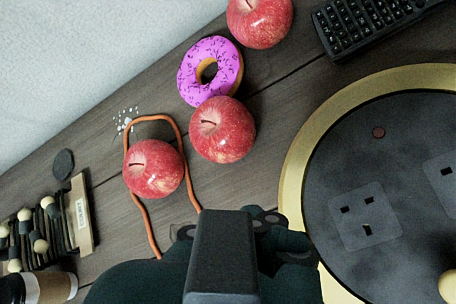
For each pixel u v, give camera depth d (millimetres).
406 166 266
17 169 701
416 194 259
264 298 85
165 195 444
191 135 391
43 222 568
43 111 583
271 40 399
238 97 449
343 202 286
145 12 455
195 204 445
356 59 377
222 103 377
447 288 212
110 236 524
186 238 156
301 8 425
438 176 254
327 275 281
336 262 280
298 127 398
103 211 543
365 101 292
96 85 563
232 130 368
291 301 94
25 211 568
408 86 276
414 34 350
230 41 439
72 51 479
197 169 462
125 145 535
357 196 281
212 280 60
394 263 258
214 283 59
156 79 536
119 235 515
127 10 443
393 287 256
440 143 257
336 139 299
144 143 431
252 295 57
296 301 96
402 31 357
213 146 374
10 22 408
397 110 277
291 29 427
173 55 526
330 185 294
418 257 251
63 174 606
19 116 576
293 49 420
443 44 335
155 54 537
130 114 552
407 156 267
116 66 535
